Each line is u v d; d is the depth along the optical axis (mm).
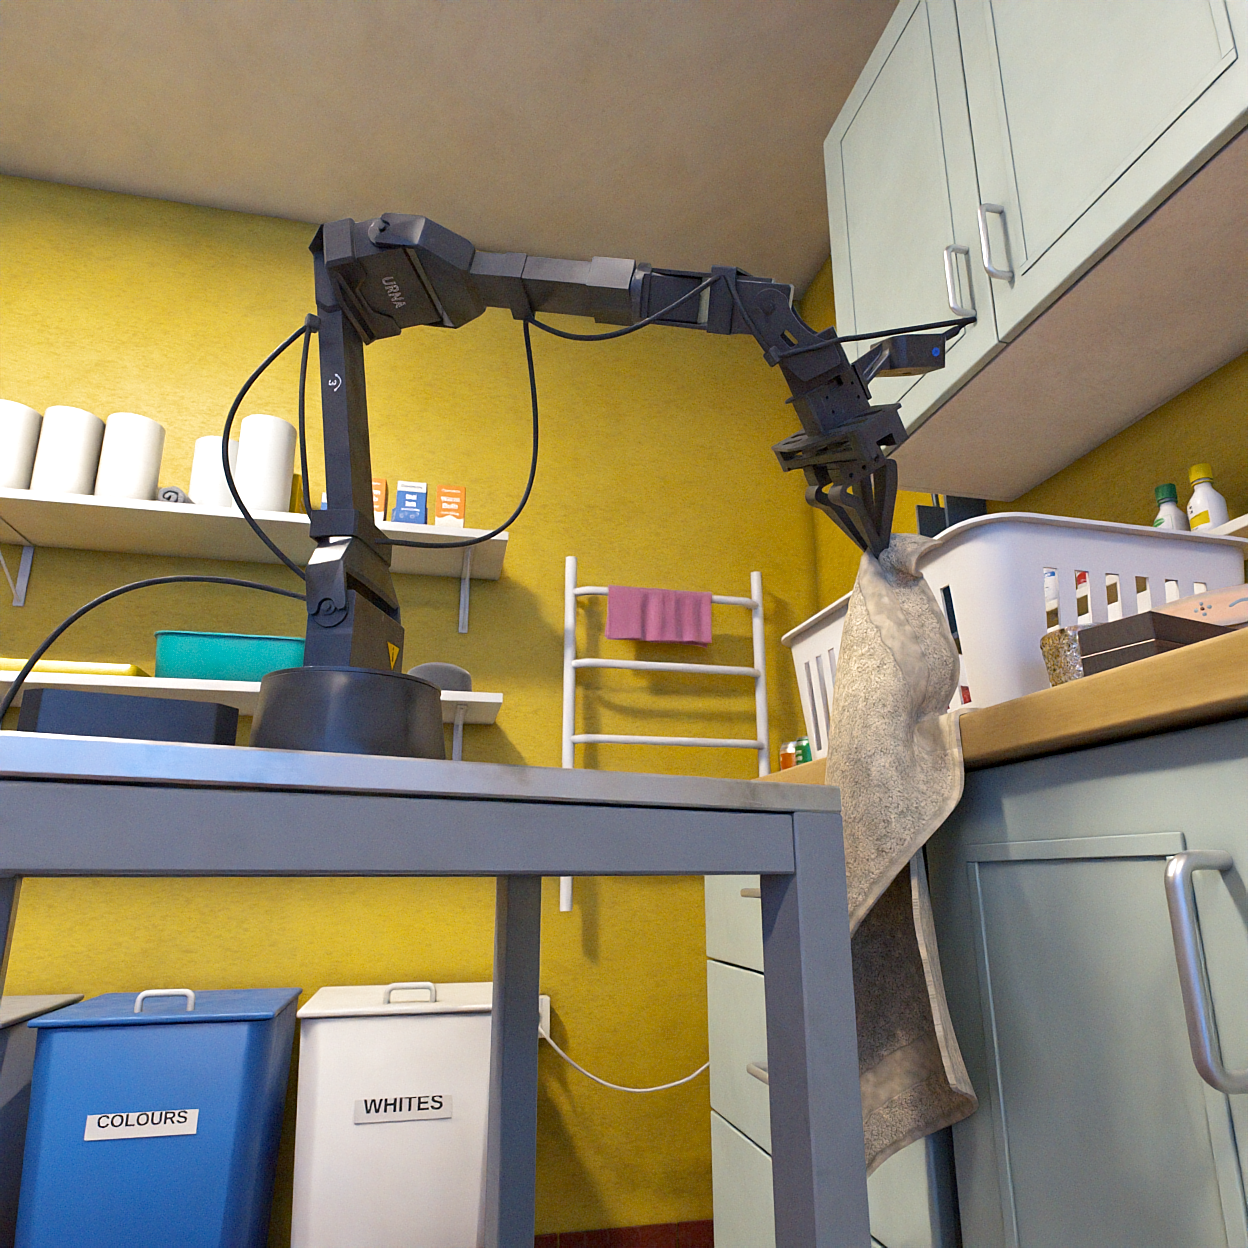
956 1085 504
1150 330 1035
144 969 1691
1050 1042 524
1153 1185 447
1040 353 1079
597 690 2053
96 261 2030
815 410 647
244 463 1753
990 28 1106
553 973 1868
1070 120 953
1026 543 798
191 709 514
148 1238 1296
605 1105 1826
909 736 617
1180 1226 430
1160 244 894
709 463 2282
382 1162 1391
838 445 679
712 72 1784
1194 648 416
